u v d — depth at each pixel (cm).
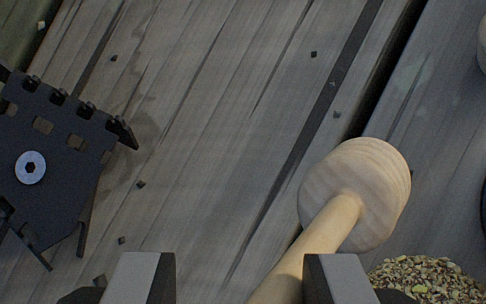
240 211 29.9
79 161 29.1
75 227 31.4
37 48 34.2
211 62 31.2
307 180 16.4
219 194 30.2
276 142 30.0
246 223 29.8
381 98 29.4
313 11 30.6
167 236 30.4
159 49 31.8
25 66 34.0
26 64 34.0
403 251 28.2
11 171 29.7
